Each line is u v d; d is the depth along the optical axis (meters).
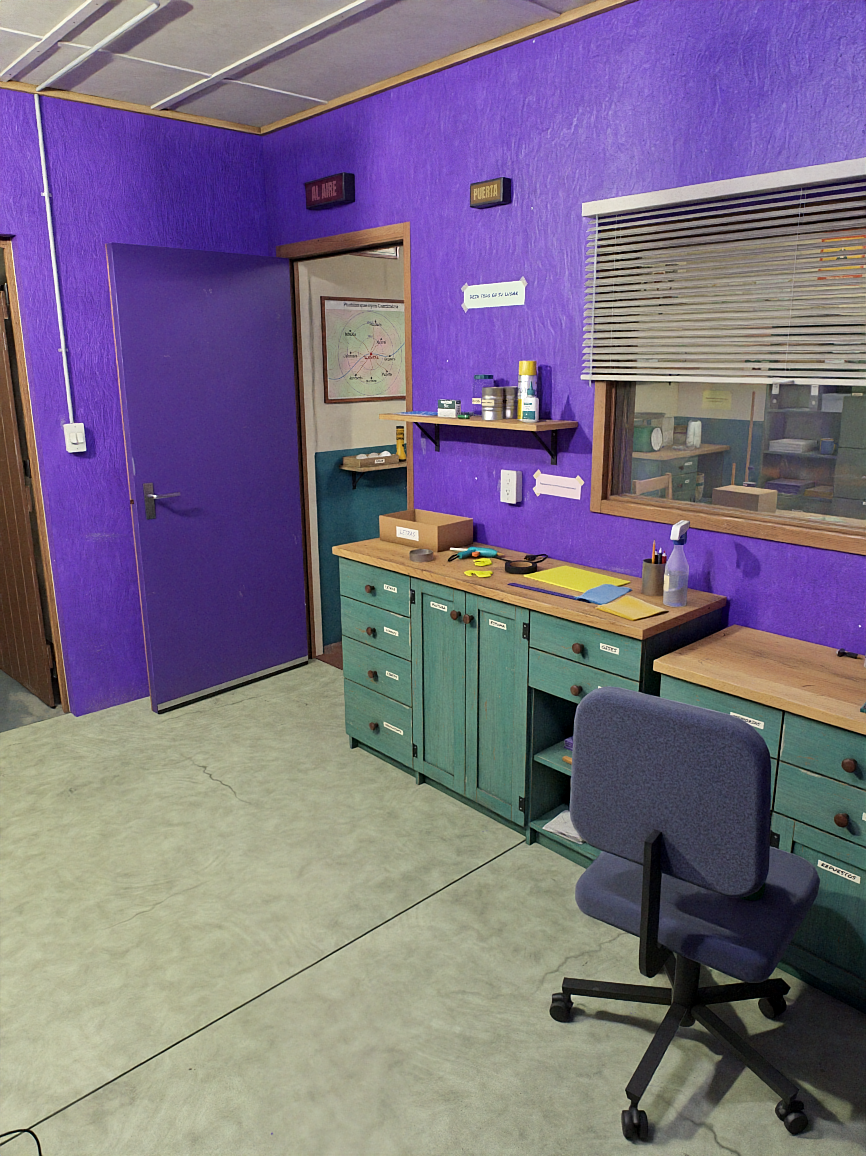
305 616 4.297
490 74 2.819
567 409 2.837
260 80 3.145
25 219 3.233
